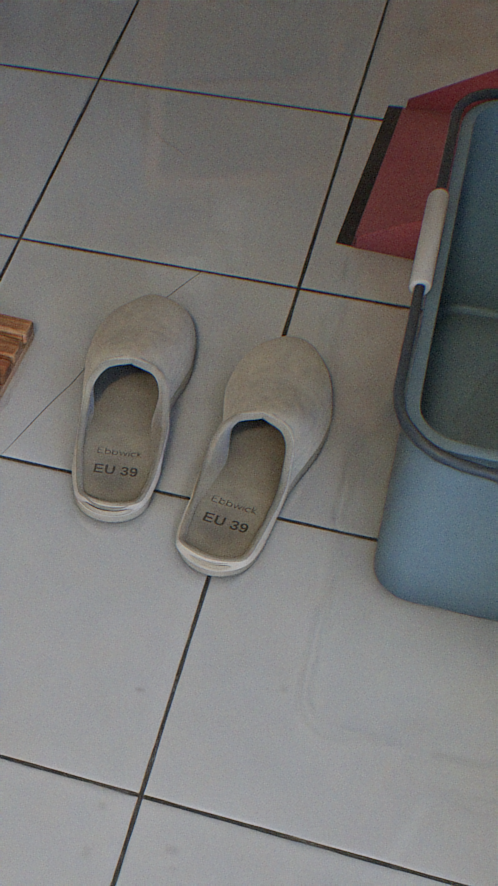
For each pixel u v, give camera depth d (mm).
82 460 1031
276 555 987
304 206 1217
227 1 1421
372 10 1393
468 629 938
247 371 1027
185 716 912
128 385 1080
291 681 923
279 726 903
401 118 1281
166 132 1294
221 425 982
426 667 922
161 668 936
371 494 1015
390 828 854
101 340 1050
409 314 830
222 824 863
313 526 1001
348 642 938
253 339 1121
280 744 895
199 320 1138
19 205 1244
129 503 998
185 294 1158
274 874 841
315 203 1218
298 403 986
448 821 854
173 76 1348
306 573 976
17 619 968
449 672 919
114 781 886
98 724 913
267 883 838
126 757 896
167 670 935
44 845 863
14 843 865
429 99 1272
